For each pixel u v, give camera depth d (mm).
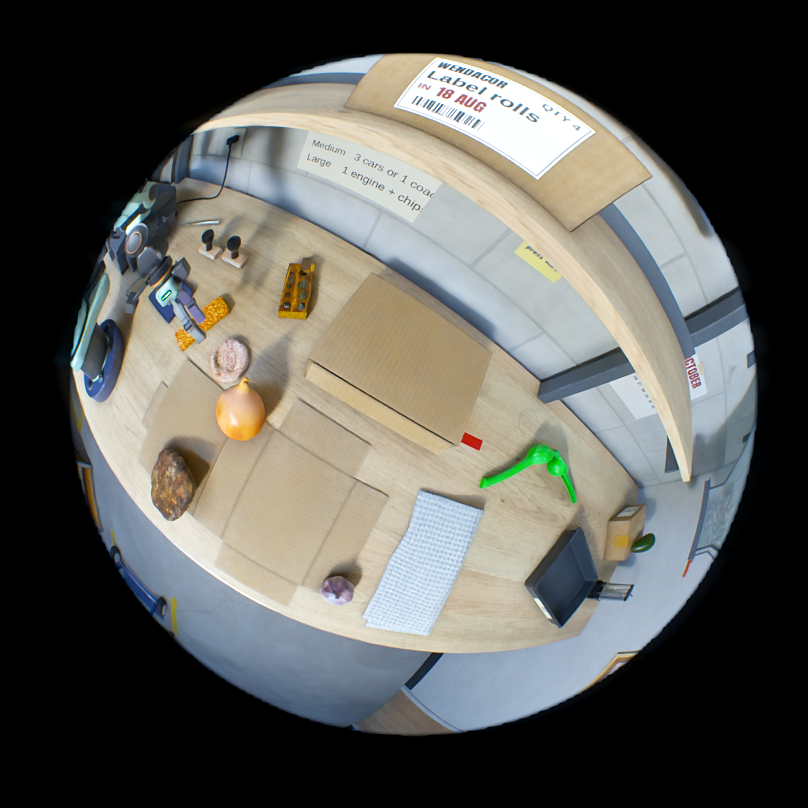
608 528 691
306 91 105
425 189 386
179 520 294
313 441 433
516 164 115
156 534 746
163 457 291
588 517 658
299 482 407
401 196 416
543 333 559
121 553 455
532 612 510
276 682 636
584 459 692
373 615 379
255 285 448
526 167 113
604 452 748
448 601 446
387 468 474
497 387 609
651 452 660
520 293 503
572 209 123
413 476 488
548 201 128
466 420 448
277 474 396
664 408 168
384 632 379
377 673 971
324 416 453
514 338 616
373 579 410
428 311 470
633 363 160
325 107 94
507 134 95
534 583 489
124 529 584
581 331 497
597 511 682
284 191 467
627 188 81
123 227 77
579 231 154
